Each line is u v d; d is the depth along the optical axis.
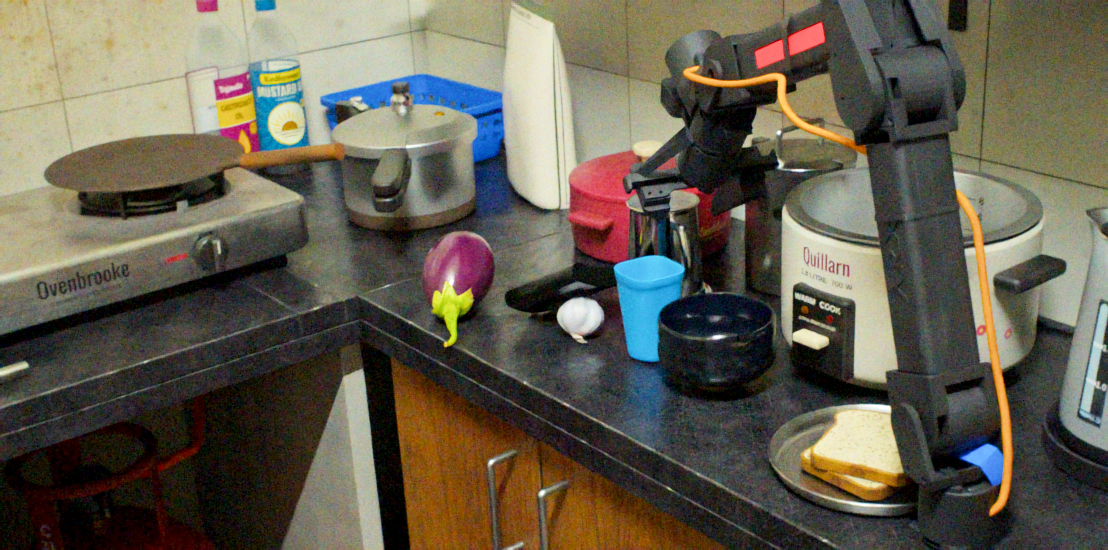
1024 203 1.387
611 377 1.458
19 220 1.749
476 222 1.936
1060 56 1.451
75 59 2.040
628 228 1.618
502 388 1.495
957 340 1.098
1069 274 1.513
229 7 2.167
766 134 1.819
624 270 1.490
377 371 2.526
